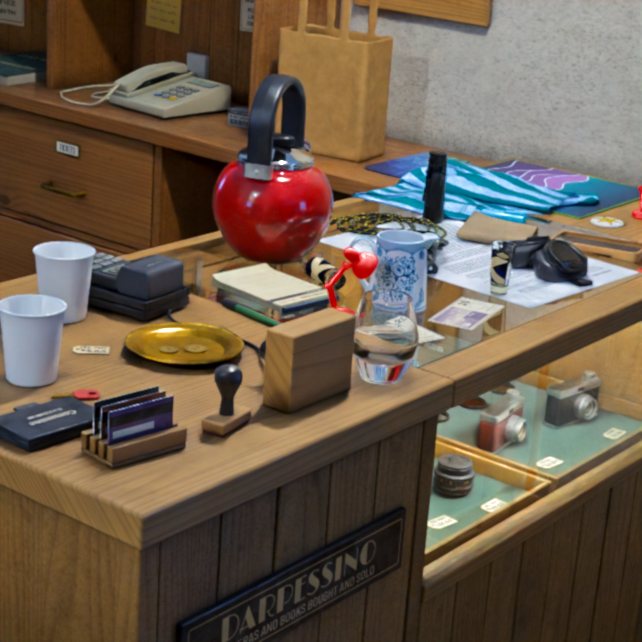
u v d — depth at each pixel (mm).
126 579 1596
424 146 3328
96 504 1572
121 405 1651
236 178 2316
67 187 3543
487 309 2229
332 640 1914
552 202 2795
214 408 1809
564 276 2375
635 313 2323
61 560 1656
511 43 3163
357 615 1946
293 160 2317
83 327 2041
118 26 3754
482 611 2216
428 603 2082
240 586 1732
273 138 2338
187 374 1906
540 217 2749
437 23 3263
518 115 3189
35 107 3533
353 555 1885
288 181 2301
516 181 2848
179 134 3278
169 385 1867
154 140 3322
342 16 3078
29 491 1635
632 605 2659
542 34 3115
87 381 1862
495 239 2535
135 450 1646
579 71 3081
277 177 2301
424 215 2652
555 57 3108
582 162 3120
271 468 1686
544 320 2199
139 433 1659
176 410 1795
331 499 1832
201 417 1780
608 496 2465
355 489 1868
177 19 3700
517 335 2129
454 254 2486
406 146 3316
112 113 3433
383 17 3344
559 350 2157
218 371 1729
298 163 2317
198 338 2016
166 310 2102
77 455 1659
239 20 3587
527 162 3143
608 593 2561
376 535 1916
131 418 1645
